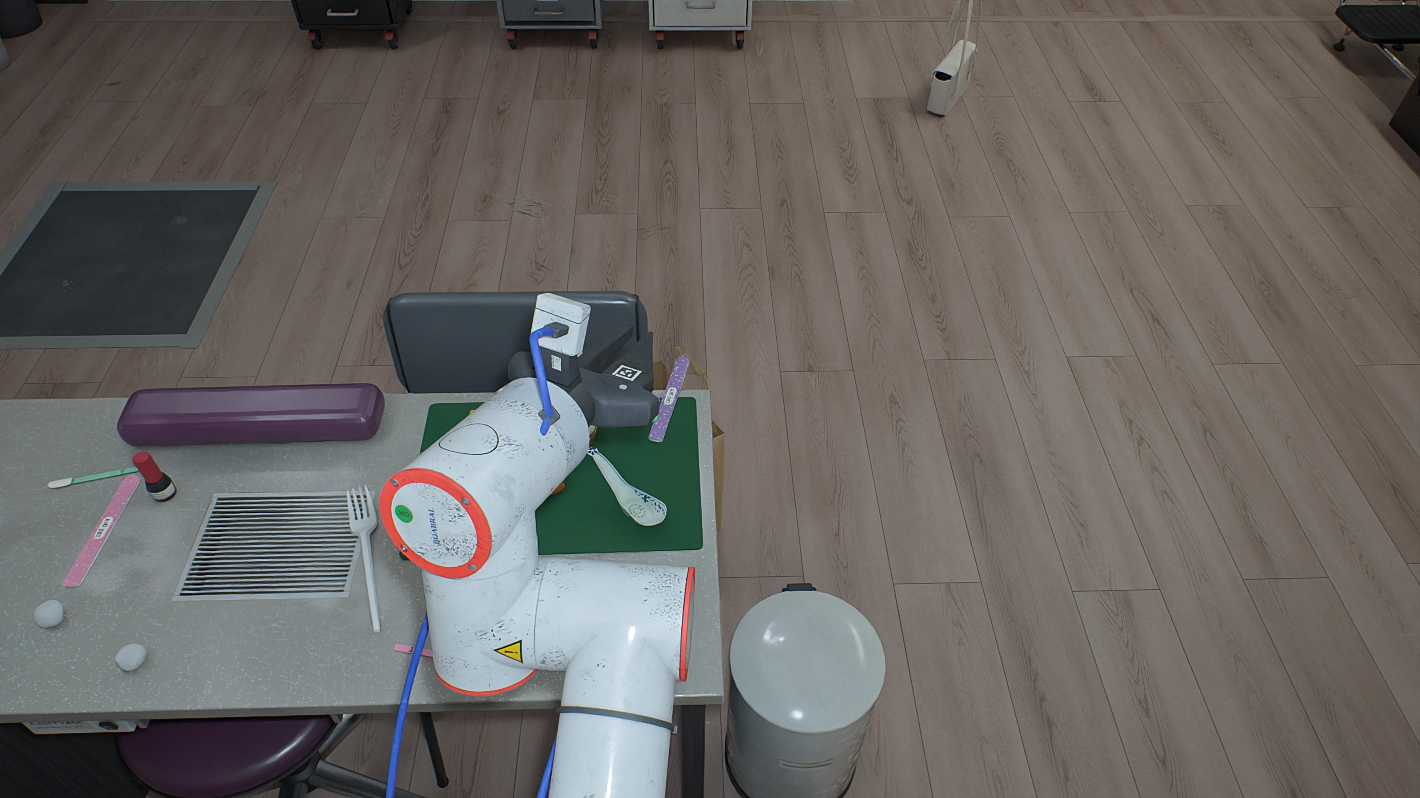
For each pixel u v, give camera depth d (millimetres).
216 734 1399
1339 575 2158
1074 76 3664
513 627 643
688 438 1395
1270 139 3385
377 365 2554
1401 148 3361
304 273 2803
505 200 3063
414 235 2933
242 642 1166
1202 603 2102
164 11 3896
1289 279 2862
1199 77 3675
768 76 3624
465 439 613
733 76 3620
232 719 1414
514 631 643
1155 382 2560
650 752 618
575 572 660
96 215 2970
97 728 1162
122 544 1259
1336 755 1875
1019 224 3023
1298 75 3699
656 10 3608
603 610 643
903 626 2051
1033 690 1957
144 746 1393
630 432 1401
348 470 1349
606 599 646
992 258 2906
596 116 3412
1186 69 3716
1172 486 2322
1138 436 2429
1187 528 2238
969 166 3238
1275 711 1935
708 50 3753
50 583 1217
